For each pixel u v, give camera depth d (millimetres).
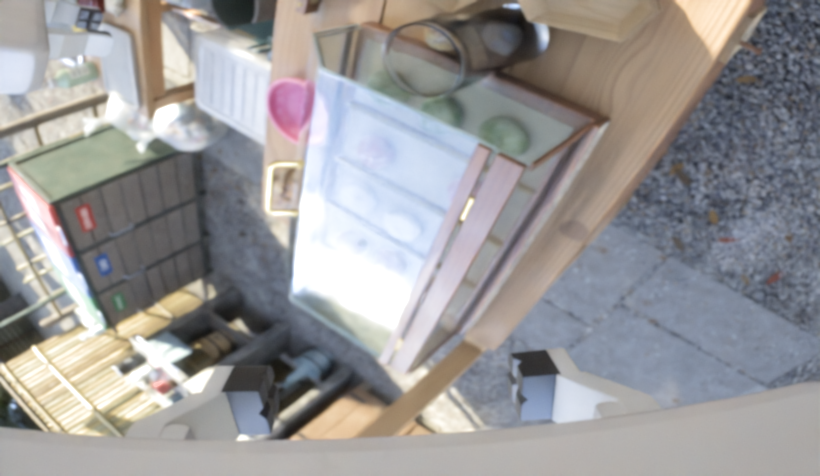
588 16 436
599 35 425
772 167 1196
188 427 109
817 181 1144
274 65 749
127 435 105
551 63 513
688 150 1312
